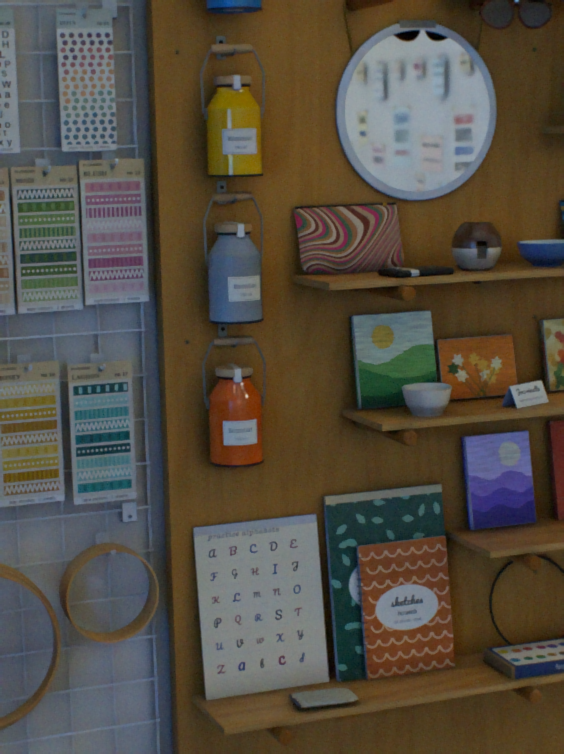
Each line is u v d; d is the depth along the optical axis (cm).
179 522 274.0
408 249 282.4
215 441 266.7
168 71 262.9
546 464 298.1
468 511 290.3
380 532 285.2
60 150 264.0
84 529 274.0
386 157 277.8
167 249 266.8
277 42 268.8
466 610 296.2
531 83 286.6
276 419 277.8
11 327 265.0
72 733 276.0
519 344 292.8
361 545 283.8
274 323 275.3
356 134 275.3
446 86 280.0
